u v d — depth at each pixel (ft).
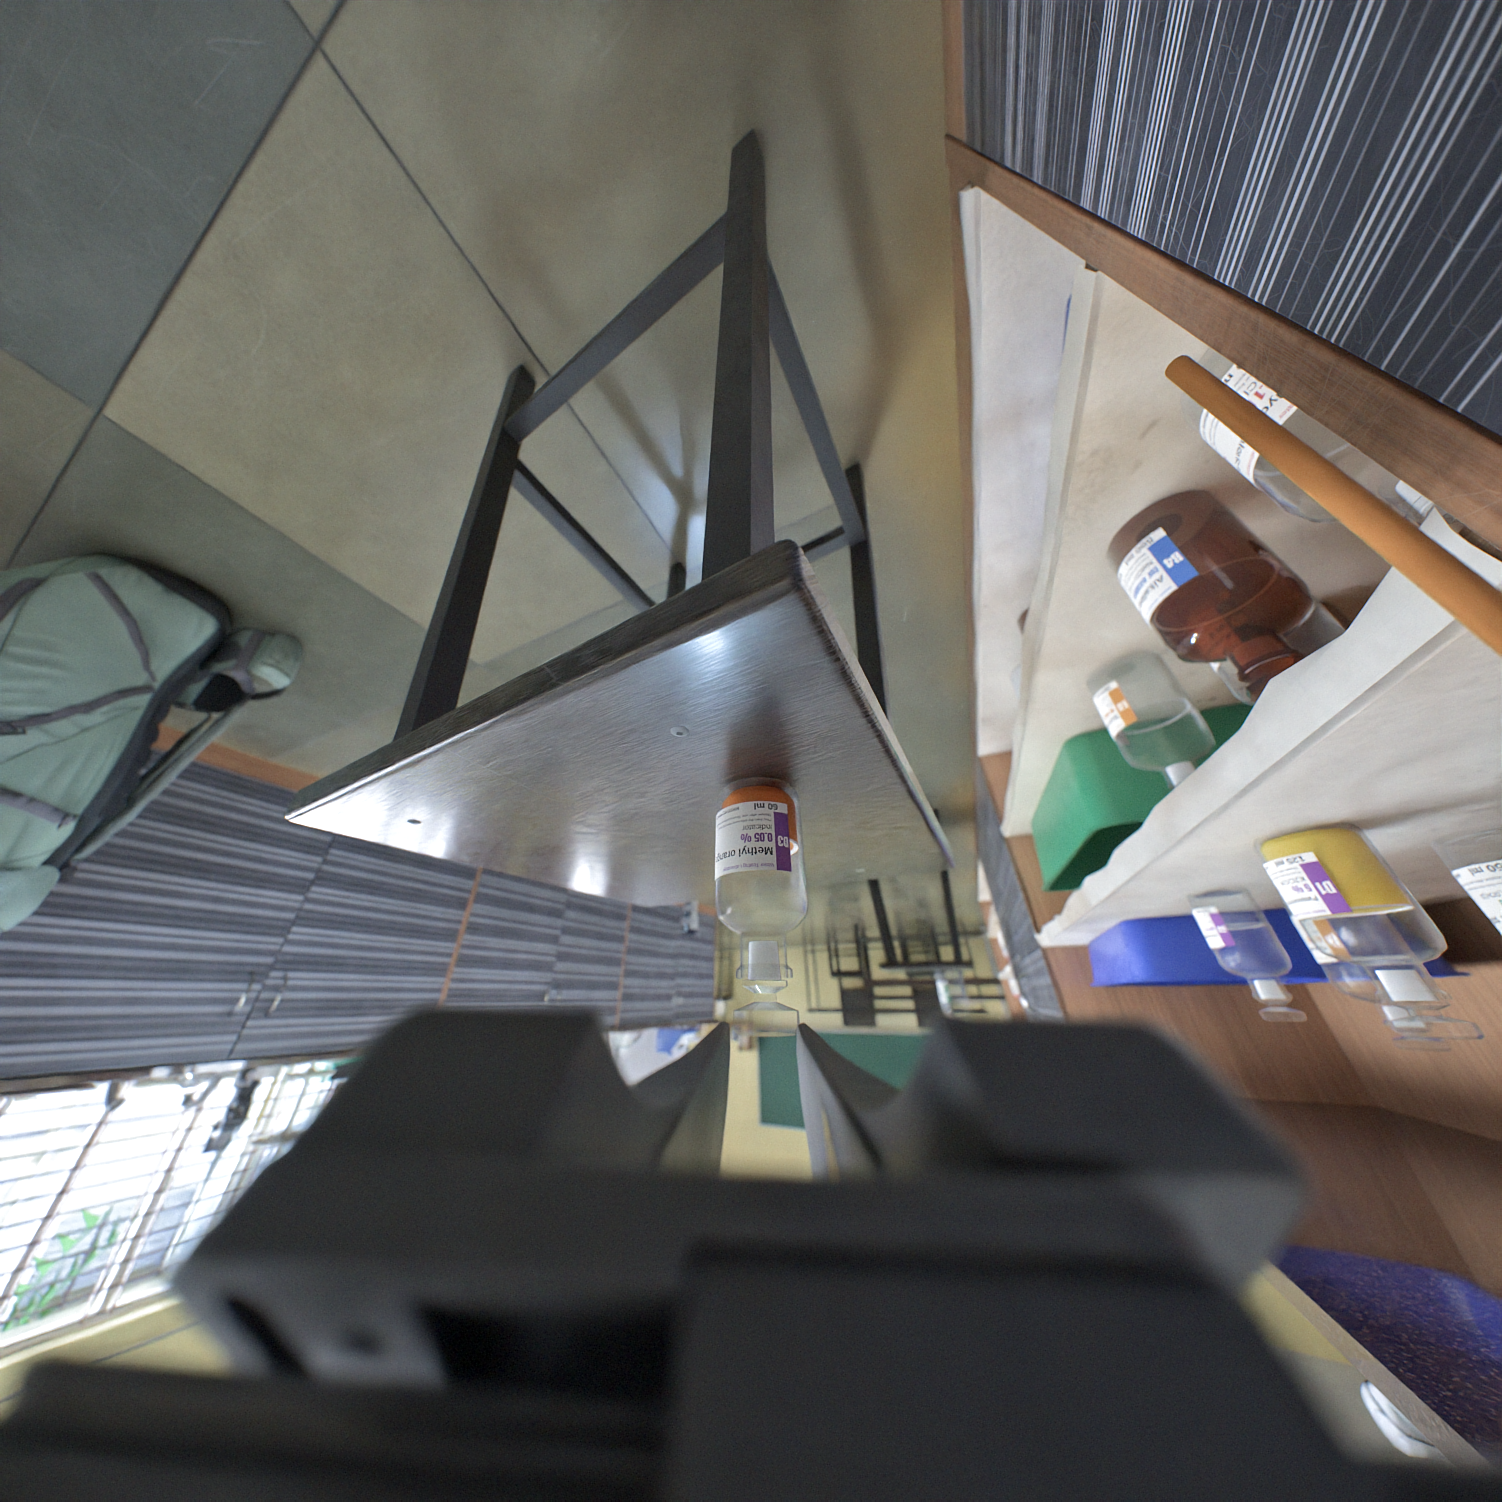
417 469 2.195
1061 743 2.383
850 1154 0.210
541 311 1.688
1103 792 2.092
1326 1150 1.720
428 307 1.678
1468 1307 0.850
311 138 1.345
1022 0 0.822
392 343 1.771
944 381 1.878
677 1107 0.219
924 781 5.381
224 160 1.380
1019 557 2.297
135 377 1.866
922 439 2.074
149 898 3.955
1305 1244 1.074
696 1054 0.315
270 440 2.079
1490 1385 0.679
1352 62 0.398
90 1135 9.666
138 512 2.388
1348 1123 2.075
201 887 4.247
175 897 4.090
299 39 1.204
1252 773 0.758
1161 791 1.991
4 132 1.332
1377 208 0.407
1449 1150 1.703
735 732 0.565
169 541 2.540
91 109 1.298
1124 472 1.148
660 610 0.448
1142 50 0.604
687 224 1.497
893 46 1.214
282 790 4.948
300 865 4.938
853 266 1.583
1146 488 1.185
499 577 2.761
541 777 0.680
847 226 1.501
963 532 2.481
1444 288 0.378
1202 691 1.977
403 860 5.890
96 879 3.731
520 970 7.043
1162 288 0.676
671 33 1.198
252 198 1.446
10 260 1.566
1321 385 0.492
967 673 3.582
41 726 2.141
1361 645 0.524
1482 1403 0.649
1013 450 1.847
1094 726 2.232
